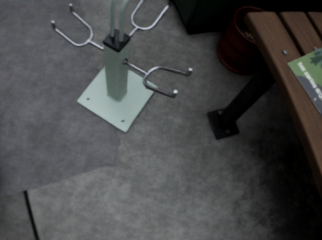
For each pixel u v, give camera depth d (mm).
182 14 994
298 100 514
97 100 896
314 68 549
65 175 804
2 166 765
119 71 726
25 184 766
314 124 504
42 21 965
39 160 800
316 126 504
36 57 910
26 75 881
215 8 937
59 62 921
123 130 881
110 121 882
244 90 735
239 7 968
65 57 932
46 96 872
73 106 880
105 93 910
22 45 915
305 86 526
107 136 871
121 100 910
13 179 761
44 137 827
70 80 908
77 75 919
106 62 711
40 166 795
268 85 659
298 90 523
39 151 809
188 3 915
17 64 887
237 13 919
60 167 808
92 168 829
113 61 687
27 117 835
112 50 643
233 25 898
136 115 906
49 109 860
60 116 860
